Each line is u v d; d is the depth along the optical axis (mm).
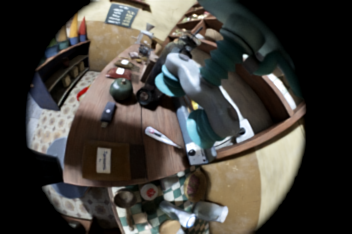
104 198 388
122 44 770
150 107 245
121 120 169
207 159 163
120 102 189
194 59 529
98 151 97
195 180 316
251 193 118
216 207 177
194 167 396
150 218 147
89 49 553
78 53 465
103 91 170
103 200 367
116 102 182
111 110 153
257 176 133
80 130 99
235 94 281
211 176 339
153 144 189
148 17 458
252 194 110
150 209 173
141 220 128
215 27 233
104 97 165
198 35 307
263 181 96
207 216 140
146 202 185
